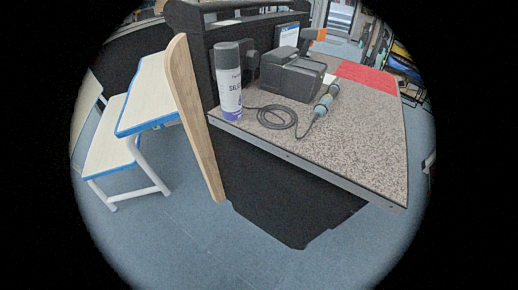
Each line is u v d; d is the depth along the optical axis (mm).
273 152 416
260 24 495
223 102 406
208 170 749
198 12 312
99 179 1295
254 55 443
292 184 520
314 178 441
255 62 463
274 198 657
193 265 914
